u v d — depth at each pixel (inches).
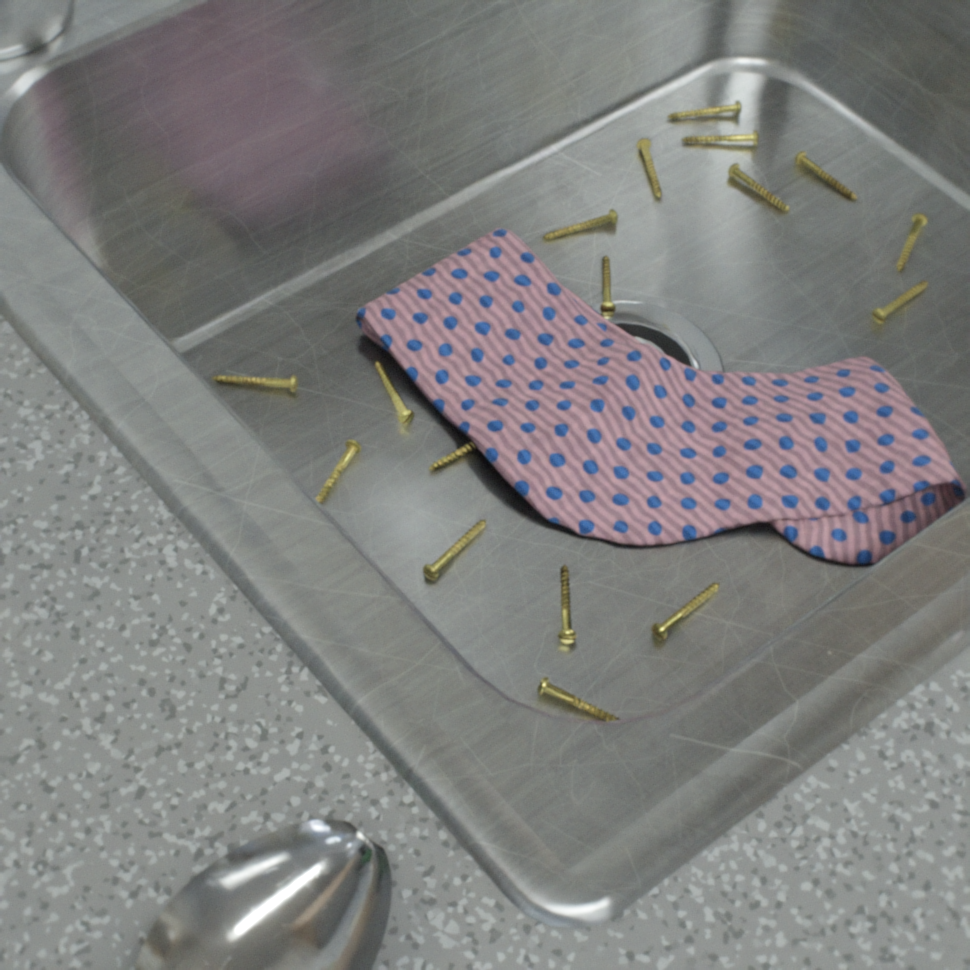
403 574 30.83
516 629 30.19
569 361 33.32
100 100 29.47
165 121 30.61
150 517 23.07
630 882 19.95
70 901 19.81
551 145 37.51
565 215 36.37
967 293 35.28
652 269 35.49
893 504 31.70
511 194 36.71
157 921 19.00
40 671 21.62
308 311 34.57
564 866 20.10
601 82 37.46
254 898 19.56
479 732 21.13
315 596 22.24
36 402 24.21
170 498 23.14
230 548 22.61
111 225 31.21
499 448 31.89
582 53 36.53
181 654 21.81
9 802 20.53
